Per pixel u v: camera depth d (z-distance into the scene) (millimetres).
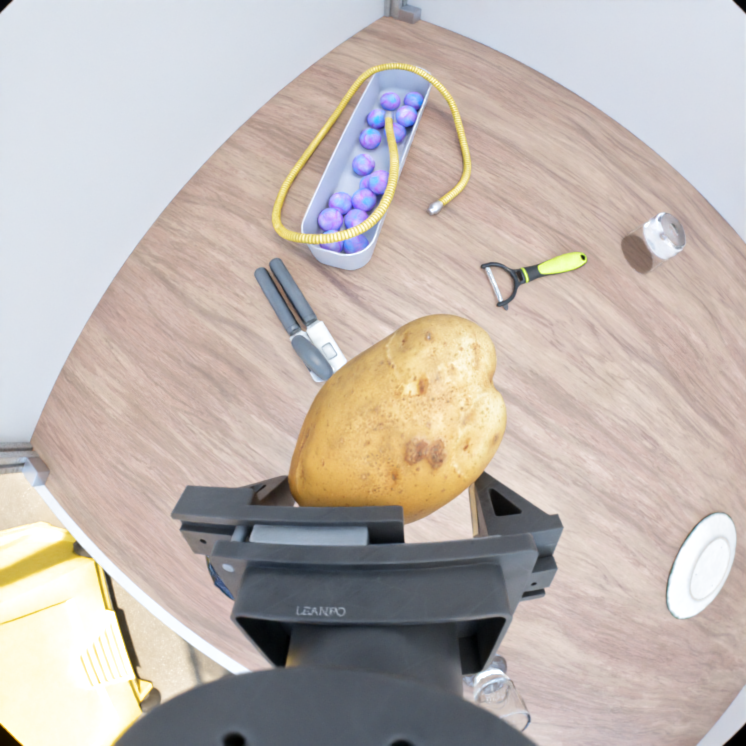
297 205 538
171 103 399
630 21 345
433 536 474
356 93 573
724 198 514
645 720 401
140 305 517
